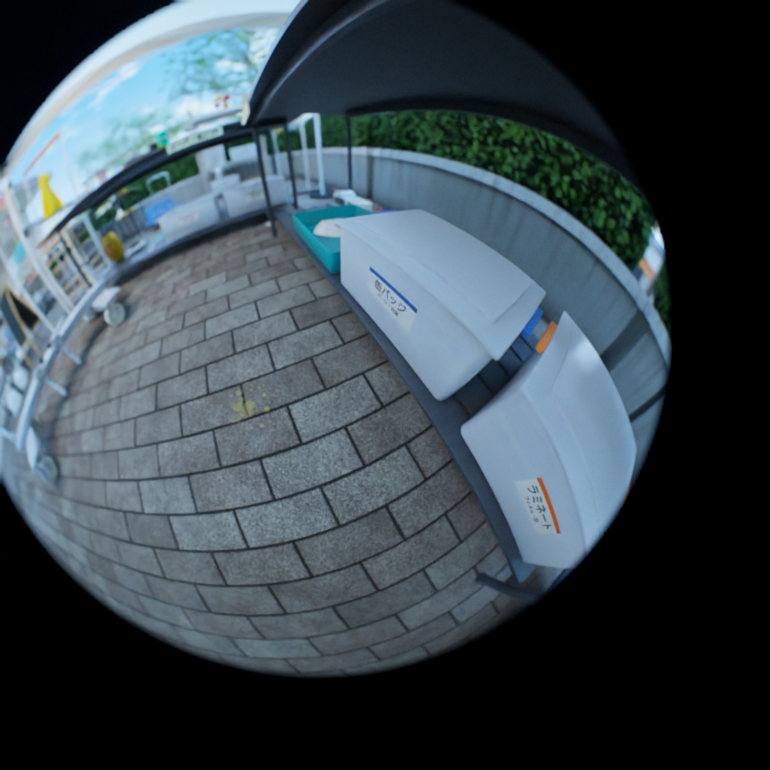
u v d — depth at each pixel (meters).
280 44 0.086
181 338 0.600
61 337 0.416
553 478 0.067
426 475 0.301
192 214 0.932
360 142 1.232
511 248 0.585
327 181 1.939
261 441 0.384
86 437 0.315
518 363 0.310
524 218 0.458
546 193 0.320
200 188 2.254
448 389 0.261
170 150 0.557
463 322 0.195
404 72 0.165
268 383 0.480
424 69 0.128
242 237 1.102
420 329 0.286
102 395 0.440
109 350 0.588
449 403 0.291
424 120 0.644
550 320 0.478
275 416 0.423
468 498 0.239
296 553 0.215
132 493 0.247
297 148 2.408
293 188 1.039
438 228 0.357
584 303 0.290
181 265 0.976
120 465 0.293
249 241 1.044
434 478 0.292
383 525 0.245
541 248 0.435
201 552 0.189
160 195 1.992
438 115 0.547
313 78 0.242
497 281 0.232
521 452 0.127
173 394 0.462
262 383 0.481
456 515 0.221
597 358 0.105
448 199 0.801
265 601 0.116
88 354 0.580
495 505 0.147
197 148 0.897
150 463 0.321
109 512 0.173
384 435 0.375
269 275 0.786
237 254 0.951
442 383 0.270
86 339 0.658
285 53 0.116
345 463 0.345
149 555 0.131
